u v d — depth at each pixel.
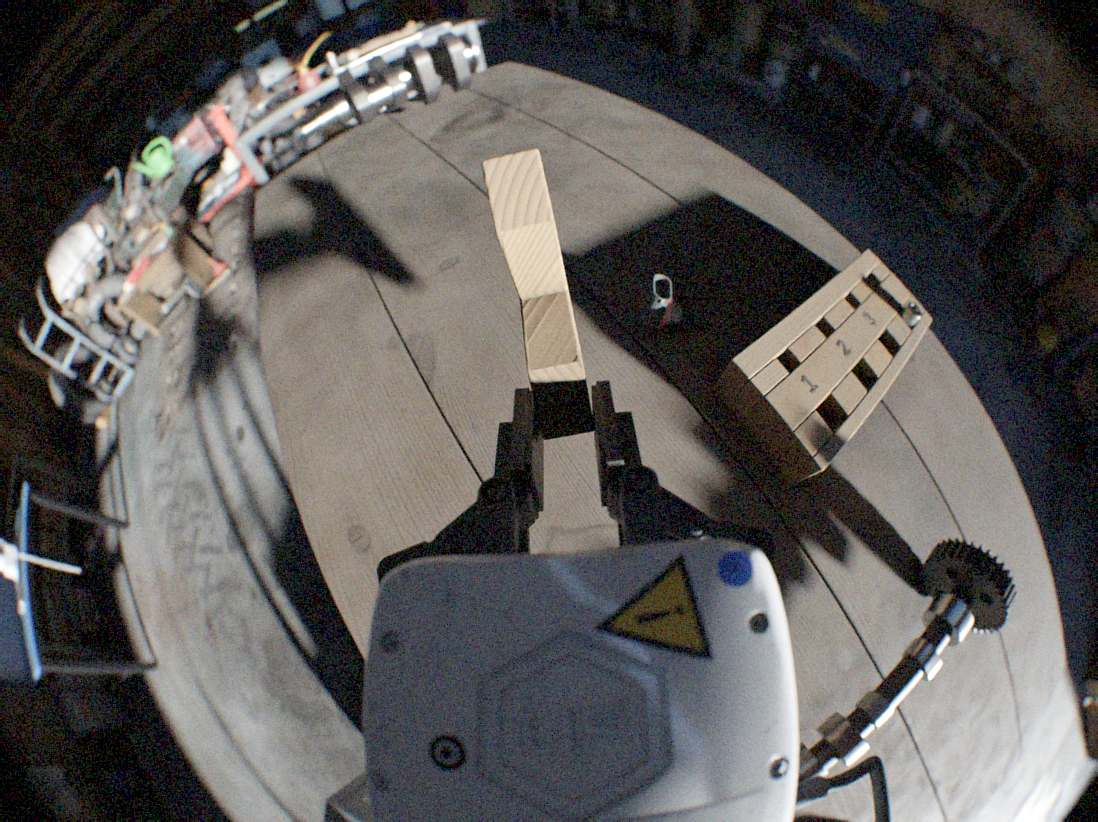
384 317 0.314
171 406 1.371
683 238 0.315
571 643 0.069
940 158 1.260
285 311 0.339
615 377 0.271
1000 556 0.168
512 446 0.124
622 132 0.396
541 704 0.061
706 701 0.057
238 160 2.532
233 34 2.529
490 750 0.054
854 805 0.118
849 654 0.179
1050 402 0.850
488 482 0.118
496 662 0.067
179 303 1.576
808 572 0.207
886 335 0.220
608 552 0.084
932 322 1.117
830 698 0.169
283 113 0.702
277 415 0.291
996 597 0.101
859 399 0.200
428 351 0.295
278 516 1.092
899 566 0.194
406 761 0.052
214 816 0.513
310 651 0.915
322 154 0.492
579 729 0.057
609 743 0.054
